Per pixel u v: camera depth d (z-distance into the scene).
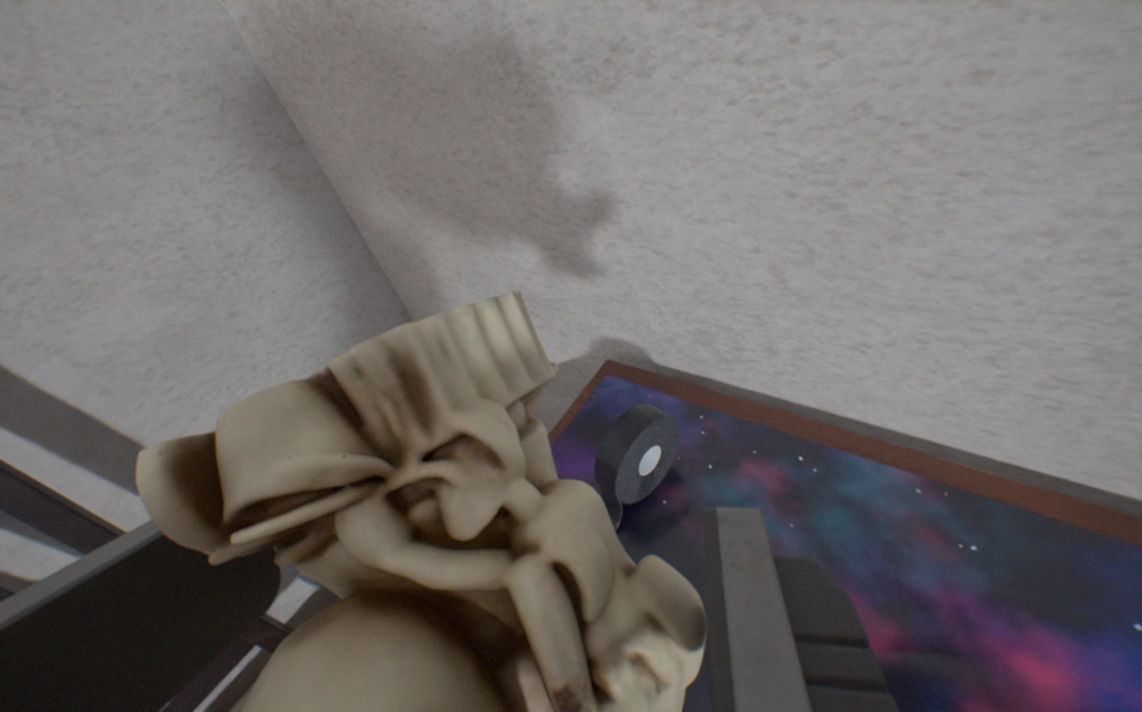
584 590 0.055
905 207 0.301
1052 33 0.219
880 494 0.370
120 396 0.589
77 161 0.516
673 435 0.407
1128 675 0.264
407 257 0.747
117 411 0.590
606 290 0.523
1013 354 0.323
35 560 0.559
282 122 0.665
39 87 0.483
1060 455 0.352
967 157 0.267
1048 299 0.290
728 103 0.320
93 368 0.563
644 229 0.435
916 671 0.286
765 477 0.402
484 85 0.430
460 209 0.579
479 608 0.062
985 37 0.232
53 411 0.544
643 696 0.056
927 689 0.278
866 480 0.380
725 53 0.301
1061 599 0.296
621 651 0.058
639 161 0.390
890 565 0.331
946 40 0.241
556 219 0.493
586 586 0.055
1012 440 0.366
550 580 0.054
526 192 0.492
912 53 0.251
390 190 0.643
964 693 0.273
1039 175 0.255
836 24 0.261
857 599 0.320
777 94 0.300
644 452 0.381
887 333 0.366
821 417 0.465
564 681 0.052
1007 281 0.296
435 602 0.061
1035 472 0.373
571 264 0.528
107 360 0.572
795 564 0.050
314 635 0.051
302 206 0.710
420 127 0.520
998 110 0.247
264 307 0.699
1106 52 0.214
